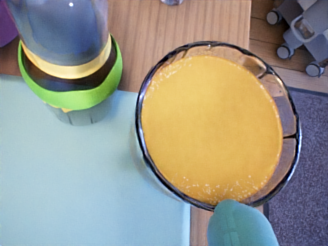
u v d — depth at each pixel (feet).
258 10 4.809
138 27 0.857
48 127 0.722
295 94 4.527
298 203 4.056
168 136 0.413
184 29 0.893
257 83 0.473
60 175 0.699
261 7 4.838
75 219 0.683
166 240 0.718
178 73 0.444
